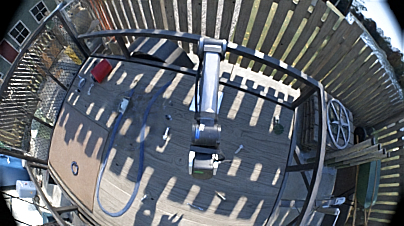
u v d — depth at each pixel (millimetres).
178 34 626
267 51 1143
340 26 464
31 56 290
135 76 895
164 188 677
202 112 371
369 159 517
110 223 553
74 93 856
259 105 845
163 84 875
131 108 821
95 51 1022
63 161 648
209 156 379
